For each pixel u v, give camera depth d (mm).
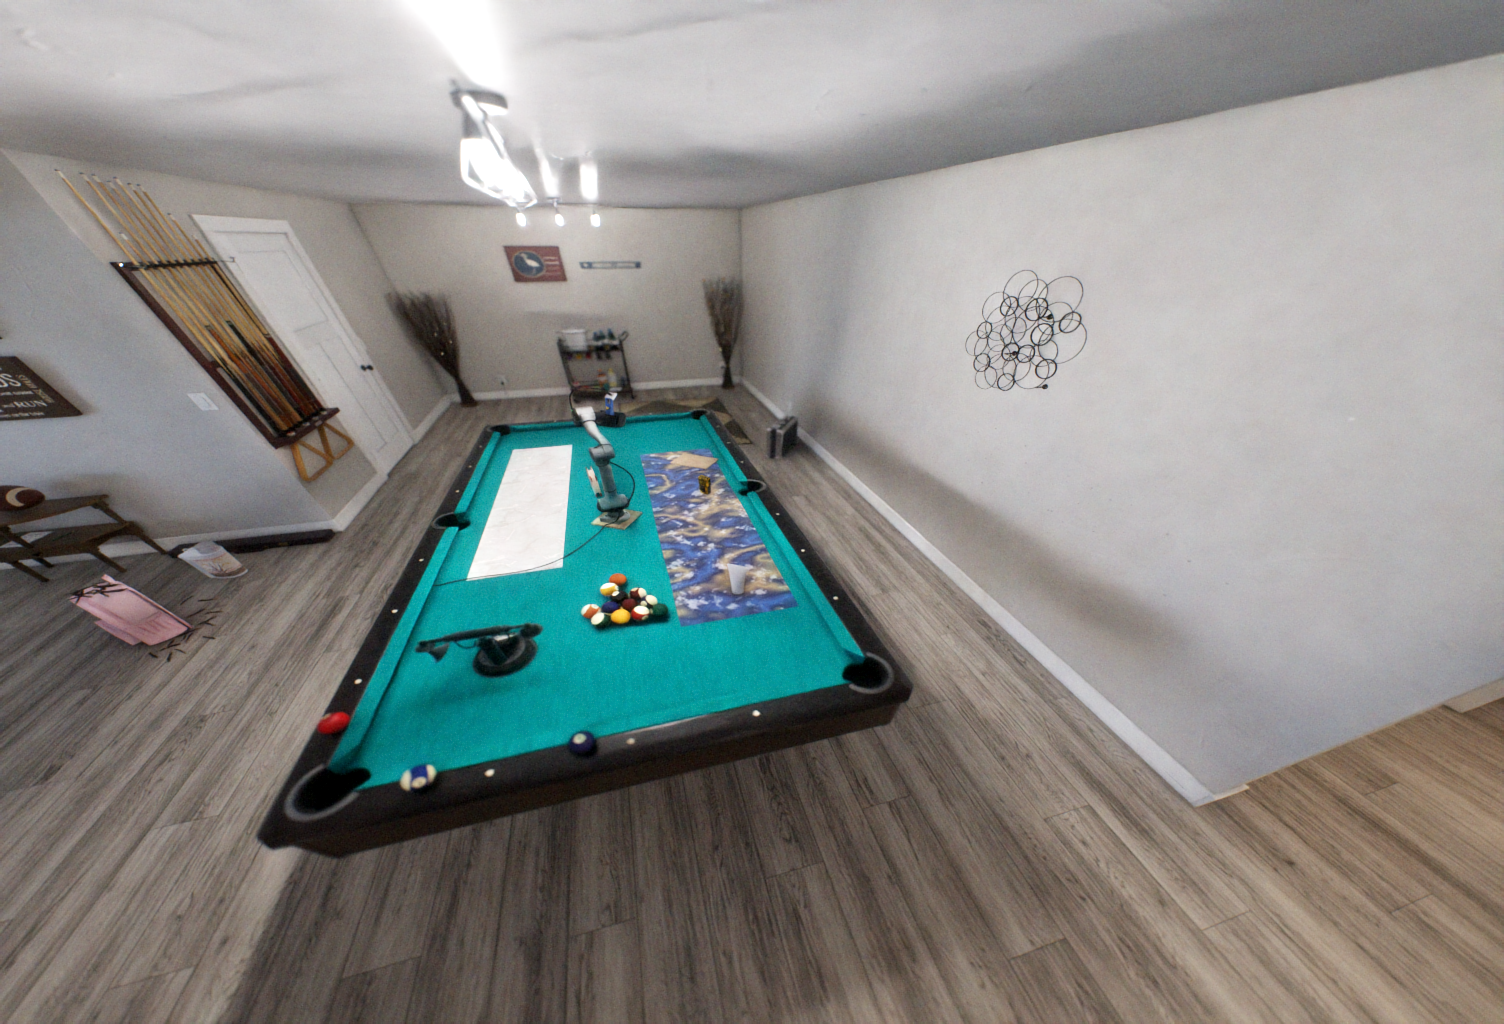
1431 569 978
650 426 2943
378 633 1347
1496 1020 1124
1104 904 1319
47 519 2527
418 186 2789
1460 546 936
